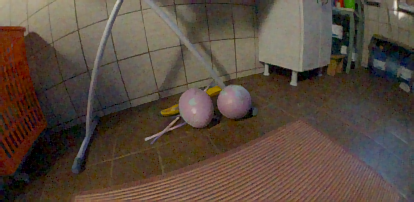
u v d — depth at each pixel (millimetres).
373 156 192
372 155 196
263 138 372
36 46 318
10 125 176
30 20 240
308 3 443
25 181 183
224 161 323
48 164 309
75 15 375
